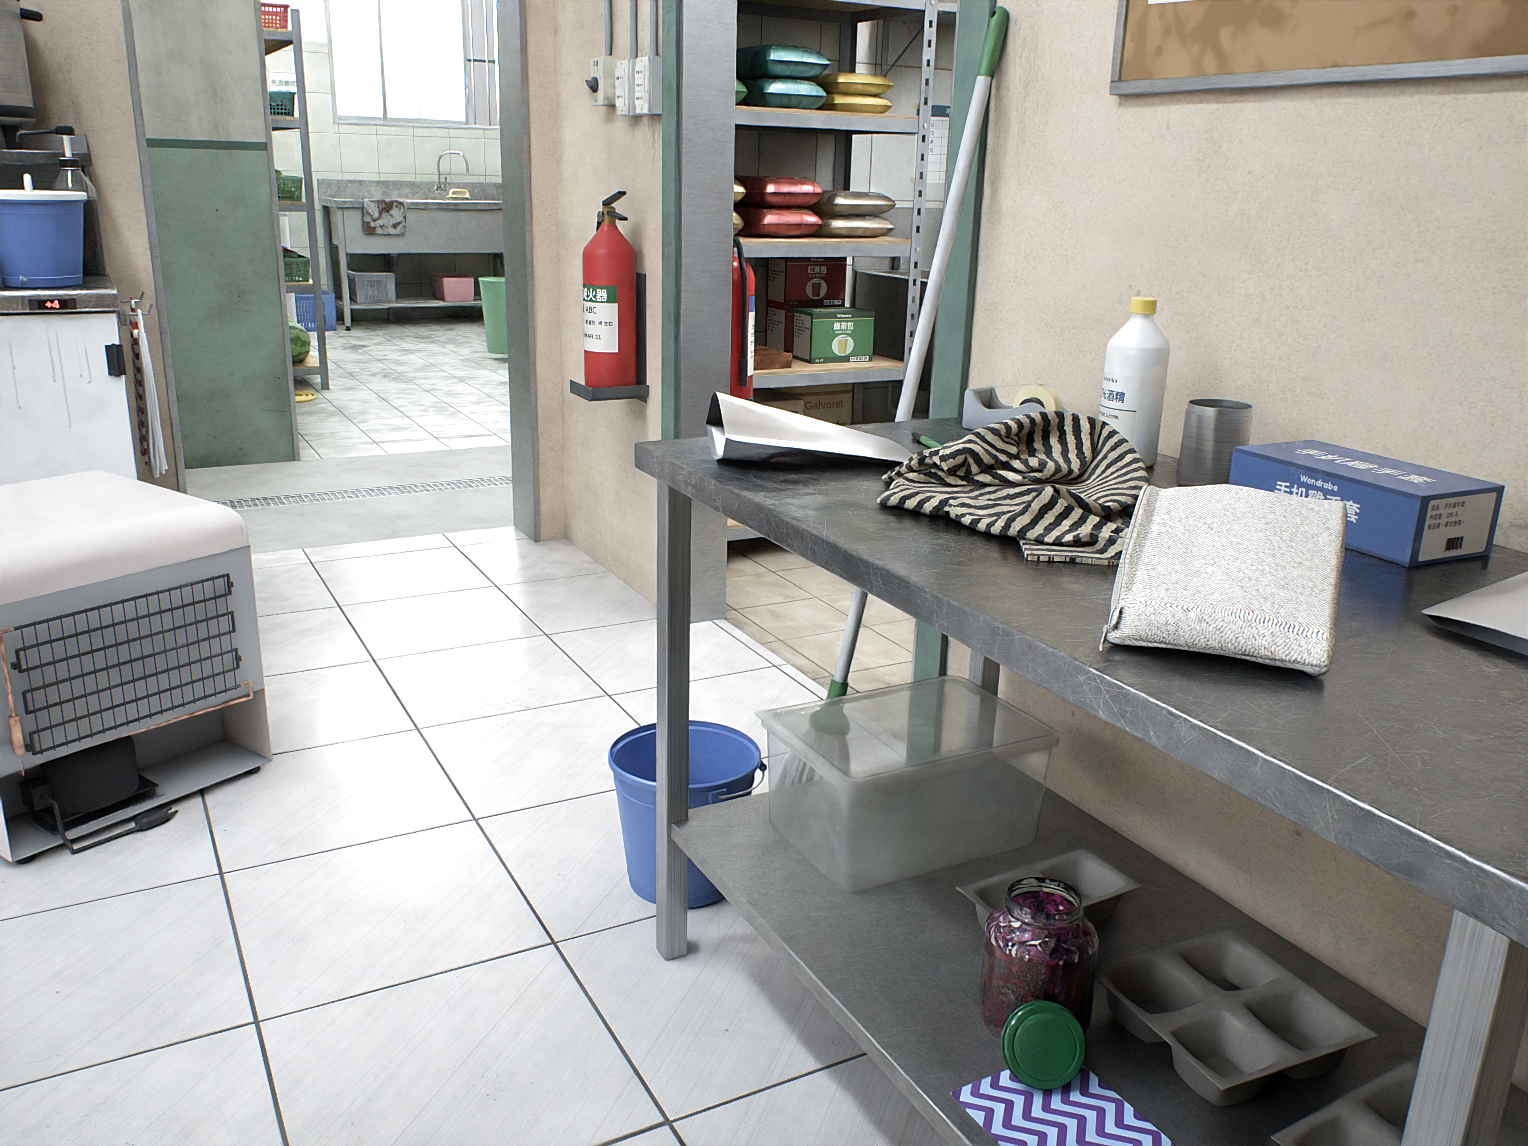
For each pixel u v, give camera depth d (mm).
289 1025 1680
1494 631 1014
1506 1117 1253
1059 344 1839
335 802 2267
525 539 3891
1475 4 1238
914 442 1685
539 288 3648
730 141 2888
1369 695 886
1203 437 1450
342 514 4106
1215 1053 1327
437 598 3341
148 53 4216
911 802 1849
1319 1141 1177
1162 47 1588
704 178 2883
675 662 1699
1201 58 1537
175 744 2374
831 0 3344
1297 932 1588
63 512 2130
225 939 1861
